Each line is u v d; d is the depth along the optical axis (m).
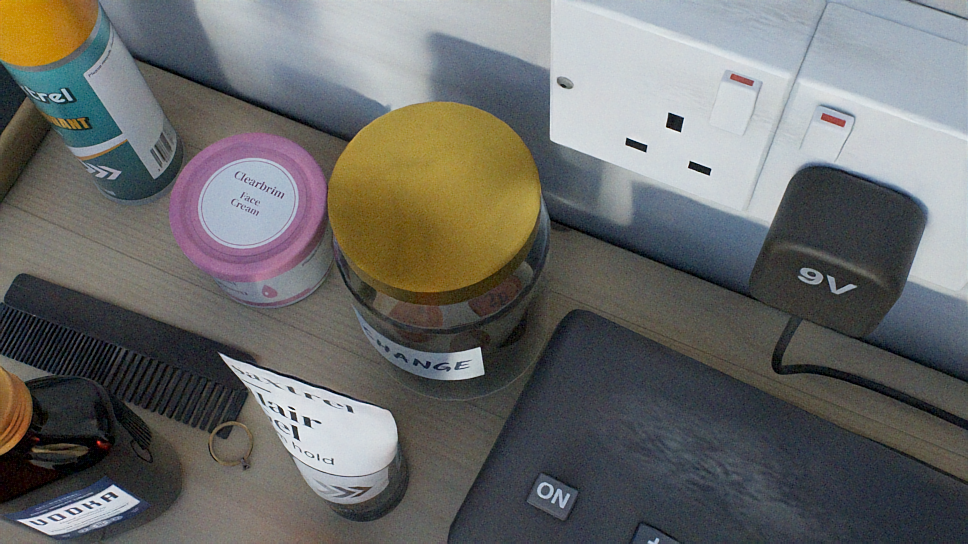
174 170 0.557
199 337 0.527
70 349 0.529
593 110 0.373
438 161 0.417
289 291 0.520
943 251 0.355
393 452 0.416
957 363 0.502
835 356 0.510
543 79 0.444
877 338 0.514
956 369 0.507
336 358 0.523
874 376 0.506
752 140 0.348
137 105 0.505
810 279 0.343
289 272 0.505
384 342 0.458
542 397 0.433
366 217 0.410
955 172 0.317
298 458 0.429
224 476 0.504
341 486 0.435
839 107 0.314
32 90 0.468
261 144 0.511
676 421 0.426
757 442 0.421
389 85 0.506
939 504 0.409
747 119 0.329
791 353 0.512
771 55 0.315
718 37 0.318
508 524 0.415
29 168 0.572
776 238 0.336
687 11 0.322
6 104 0.580
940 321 0.475
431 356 0.451
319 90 0.542
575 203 0.528
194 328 0.533
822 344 0.513
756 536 0.408
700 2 0.323
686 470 0.419
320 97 0.548
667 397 0.430
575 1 0.326
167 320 0.536
